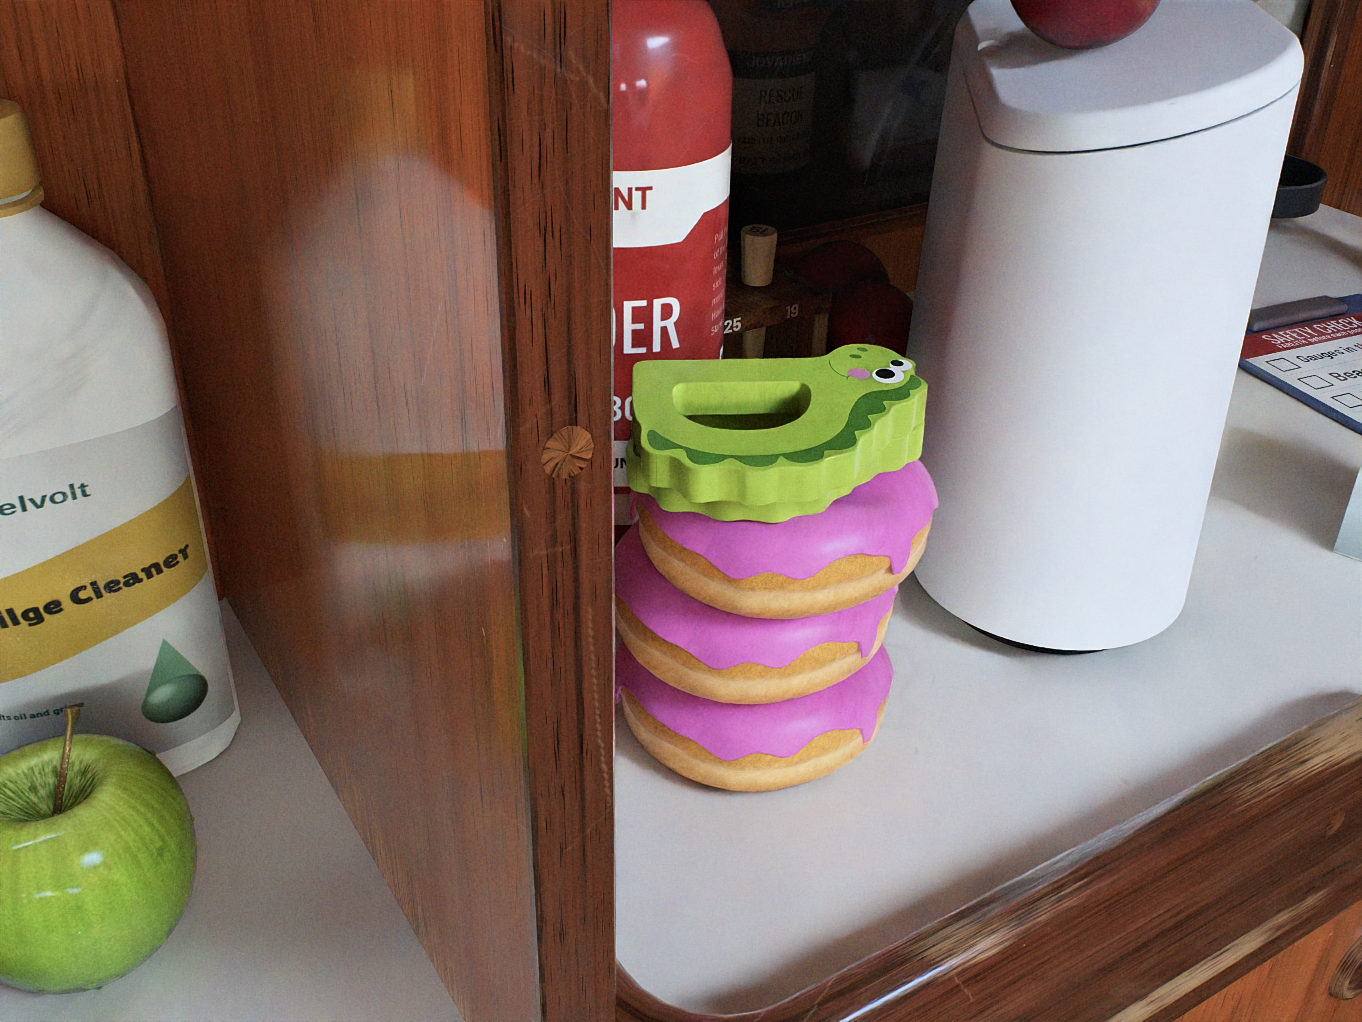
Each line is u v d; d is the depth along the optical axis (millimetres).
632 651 469
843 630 448
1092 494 499
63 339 408
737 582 420
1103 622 527
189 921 450
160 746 493
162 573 463
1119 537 508
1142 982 480
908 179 960
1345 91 1009
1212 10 505
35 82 468
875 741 505
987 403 505
